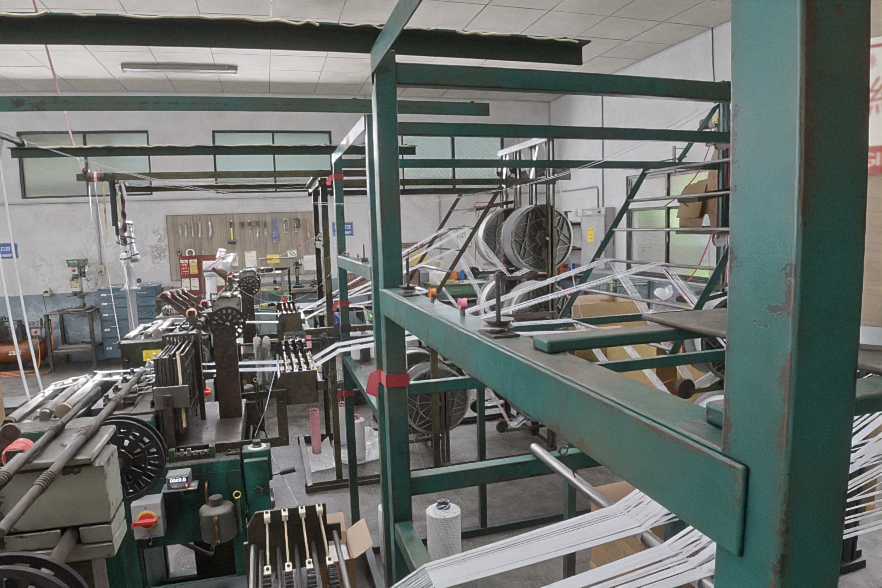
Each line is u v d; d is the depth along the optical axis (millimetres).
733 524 266
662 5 5078
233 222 7986
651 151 6784
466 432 4614
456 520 2678
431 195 8745
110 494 628
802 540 248
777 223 238
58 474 600
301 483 3745
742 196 255
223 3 4757
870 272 390
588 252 8009
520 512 3281
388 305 1037
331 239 8411
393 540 1168
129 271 6833
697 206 3442
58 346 7156
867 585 2441
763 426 252
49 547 605
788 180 231
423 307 822
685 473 298
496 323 585
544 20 5436
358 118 8326
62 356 7592
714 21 5492
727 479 269
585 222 8033
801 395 238
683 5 5077
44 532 602
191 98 1602
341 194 2657
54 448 626
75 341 7618
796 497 244
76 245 7498
